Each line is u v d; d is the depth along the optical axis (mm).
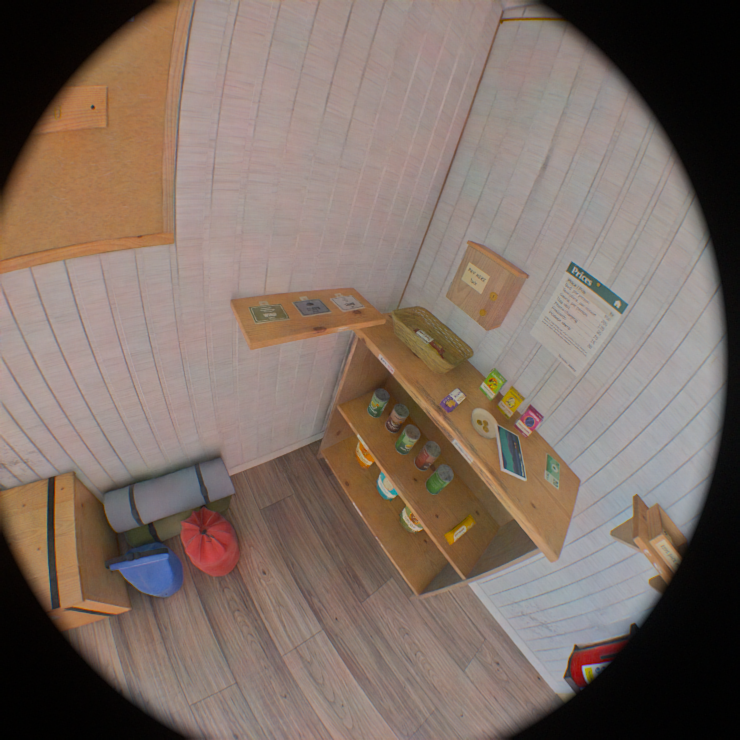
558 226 603
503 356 856
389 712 609
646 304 442
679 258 344
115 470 747
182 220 488
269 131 474
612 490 559
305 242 730
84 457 625
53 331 405
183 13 217
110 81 228
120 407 647
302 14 321
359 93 510
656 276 406
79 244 352
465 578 736
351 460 1416
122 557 559
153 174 382
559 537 477
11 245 250
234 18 277
